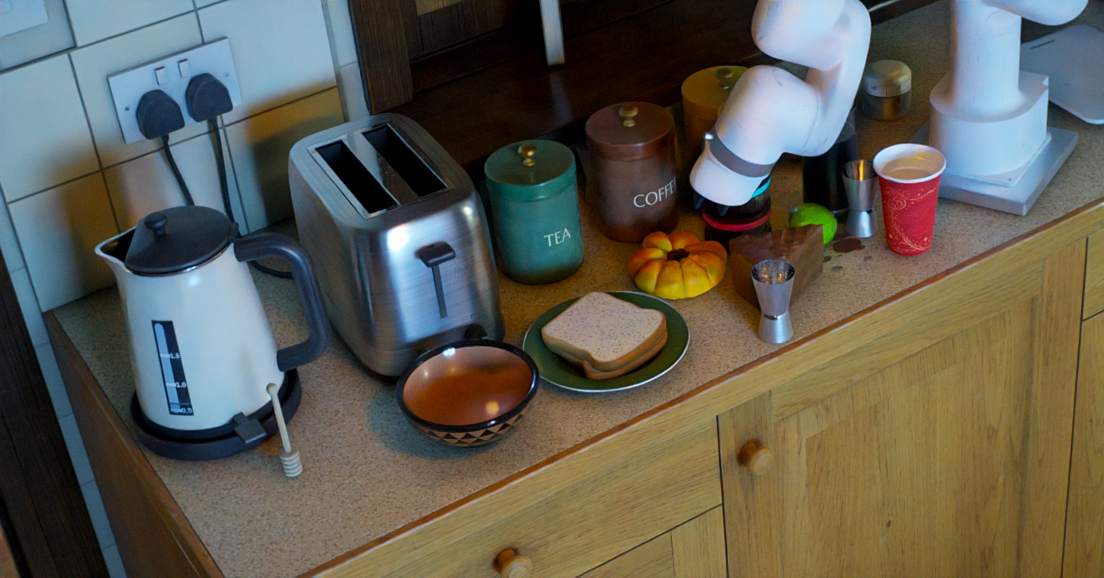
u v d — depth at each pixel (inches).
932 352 80.38
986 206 80.49
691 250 77.84
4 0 73.12
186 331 68.42
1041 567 92.88
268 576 64.84
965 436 84.19
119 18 76.74
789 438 77.57
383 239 70.04
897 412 80.57
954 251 77.93
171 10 77.86
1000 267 78.02
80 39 76.22
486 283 73.12
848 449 79.86
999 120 79.81
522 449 69.48
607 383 71.34
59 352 80.45
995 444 85.80
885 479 82.33
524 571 70.14
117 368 76.85
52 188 78.63
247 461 70.57
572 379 71.82
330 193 72.72
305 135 84.32
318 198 72.73
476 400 70.83
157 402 70.40
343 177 77.38
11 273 79.76
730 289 77.21
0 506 86.47
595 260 80.19
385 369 73.19
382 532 66.23
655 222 80.48
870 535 83.64
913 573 86.93
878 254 78.33
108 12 76.35
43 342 82.17
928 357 80.34
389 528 66.38
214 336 68.90
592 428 70.14
